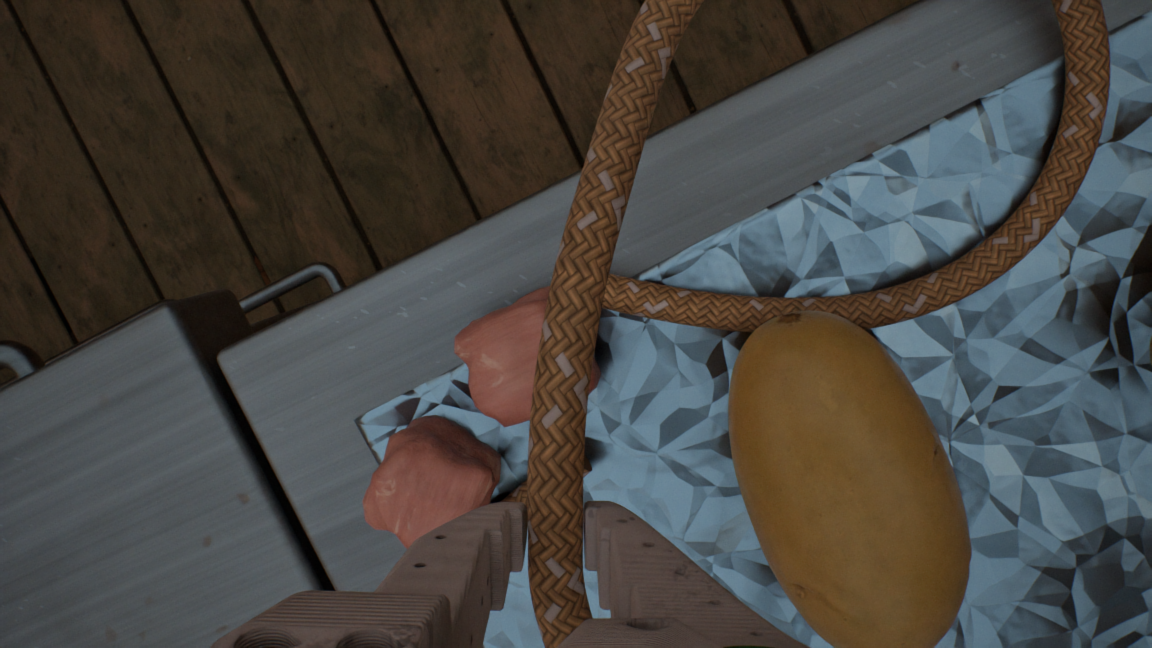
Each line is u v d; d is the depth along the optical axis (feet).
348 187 3.958
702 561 0.879
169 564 0.966
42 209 4.193
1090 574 0.828
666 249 0.843
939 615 0.724
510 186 3.851
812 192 0.817
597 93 3.743
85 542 0.978
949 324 0.815
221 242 4.085
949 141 0.794
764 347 0.739
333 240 4.003
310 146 3.958
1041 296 0.801
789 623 0.875
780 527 0.732
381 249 3.975
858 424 0.698
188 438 0.942
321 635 0.303
